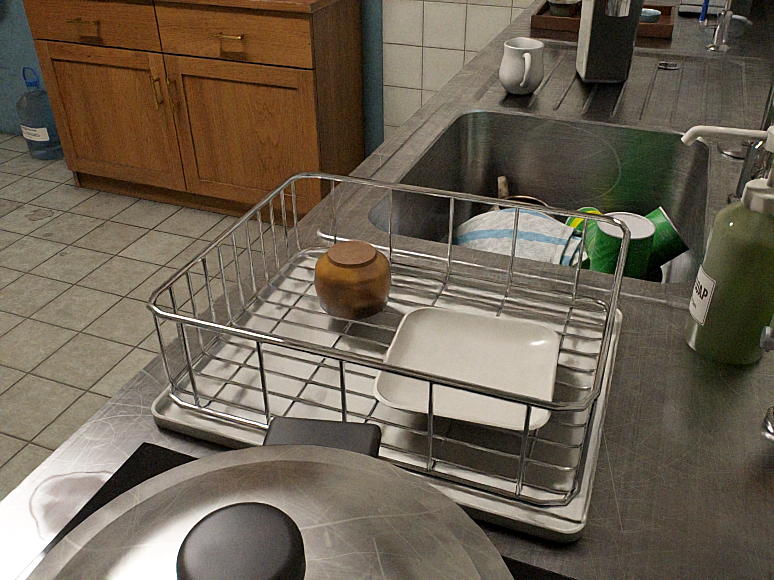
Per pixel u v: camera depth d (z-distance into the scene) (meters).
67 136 2.783
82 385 1.901
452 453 0.520
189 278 0.549
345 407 0.475
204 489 0.270
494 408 0.527
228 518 0.209
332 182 0.686
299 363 0.608
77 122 2.737
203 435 0.532
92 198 2.852
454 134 1.123
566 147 1.128
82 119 2.719
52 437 1.740
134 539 0.248
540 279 0.720
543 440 0.506
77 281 2.334
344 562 0.236
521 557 0.451
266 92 2.357
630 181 1.116
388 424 0.522
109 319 2.154
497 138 1.163
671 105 1.175
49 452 1.699
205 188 2.658
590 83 1.276
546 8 1.731
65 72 2.631
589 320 0.657
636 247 0.824
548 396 0.518
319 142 2.389
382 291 0.626
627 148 1.094
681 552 0.453
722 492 0.493
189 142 2.574
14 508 0.486
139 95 2.559
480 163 1.189
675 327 0.654
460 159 1.168
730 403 0.568
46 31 2.556
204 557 0.198
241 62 2.330
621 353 0.622
